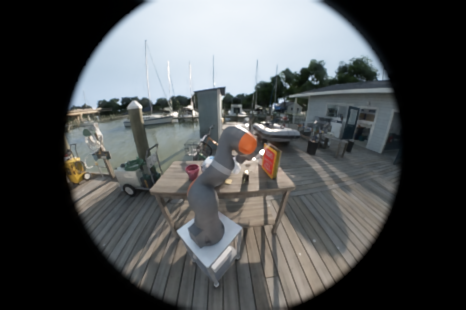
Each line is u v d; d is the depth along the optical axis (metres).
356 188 1.904
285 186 0.989
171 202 1.777
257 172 1.228
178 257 0.987
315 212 1.537
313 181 2.312
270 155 1.105
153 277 0.745
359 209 1.413
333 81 15.672
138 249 0.972
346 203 1.594
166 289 0.673
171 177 1.107
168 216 1.047
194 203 0.543
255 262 0.978
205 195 0.562
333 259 0.865
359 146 4.652
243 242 1.206
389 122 3.181
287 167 2.952
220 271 0.767
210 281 0.797
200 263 0.821
